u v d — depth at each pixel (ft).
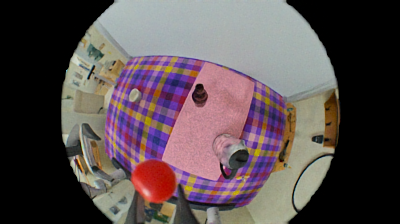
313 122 0.745
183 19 0.623
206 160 1.316
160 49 1.391
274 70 0.979
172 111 1.439
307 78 0.446
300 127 1.397
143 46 1.233
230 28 0.653
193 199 1.176
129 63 1.637
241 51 1.006
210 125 1.396
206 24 0.687
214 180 1.264
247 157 0.685
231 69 1.554
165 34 0.940
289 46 0.349
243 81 1.506
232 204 1.072
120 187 1.565
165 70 1.552
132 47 1.190
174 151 1.336
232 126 1.393
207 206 1.023
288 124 1.663
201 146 1.351
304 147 0.927
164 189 0.166
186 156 1.326
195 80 1.513
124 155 1.294
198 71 1.540
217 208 0.960
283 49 0.478
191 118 1.411
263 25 0.357
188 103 1.444
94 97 1.895
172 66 1.563
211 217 0.667
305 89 0.665
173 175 0.241
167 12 0.455
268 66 0.991
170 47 1.317
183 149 1.342
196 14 0.523
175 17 0.575
